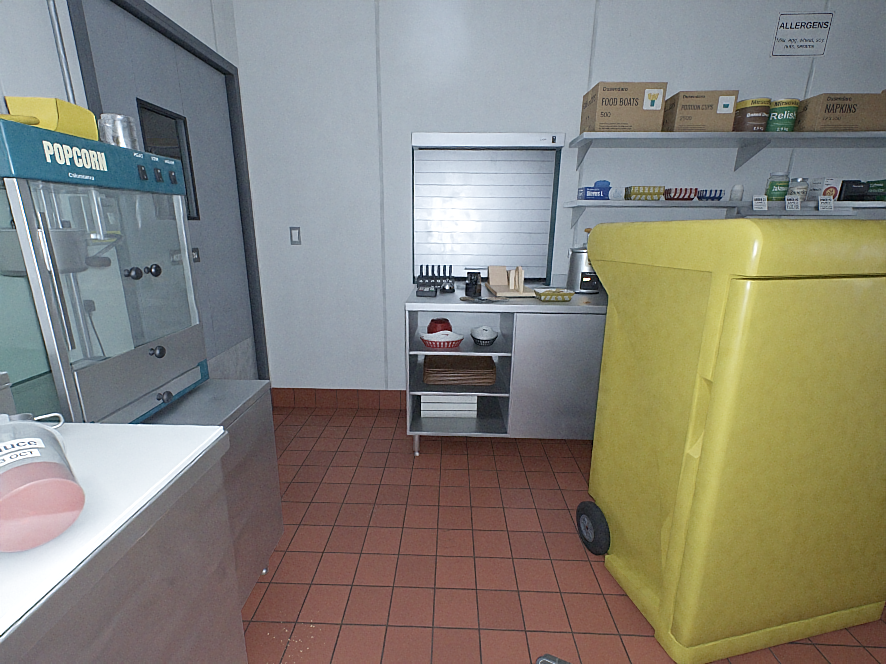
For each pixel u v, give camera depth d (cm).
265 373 282.3
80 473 66.6
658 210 257.5
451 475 220.7
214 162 224.6
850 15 229.0
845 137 217.3
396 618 141.1
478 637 135.0
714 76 238.1
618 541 156.1
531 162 269.2
